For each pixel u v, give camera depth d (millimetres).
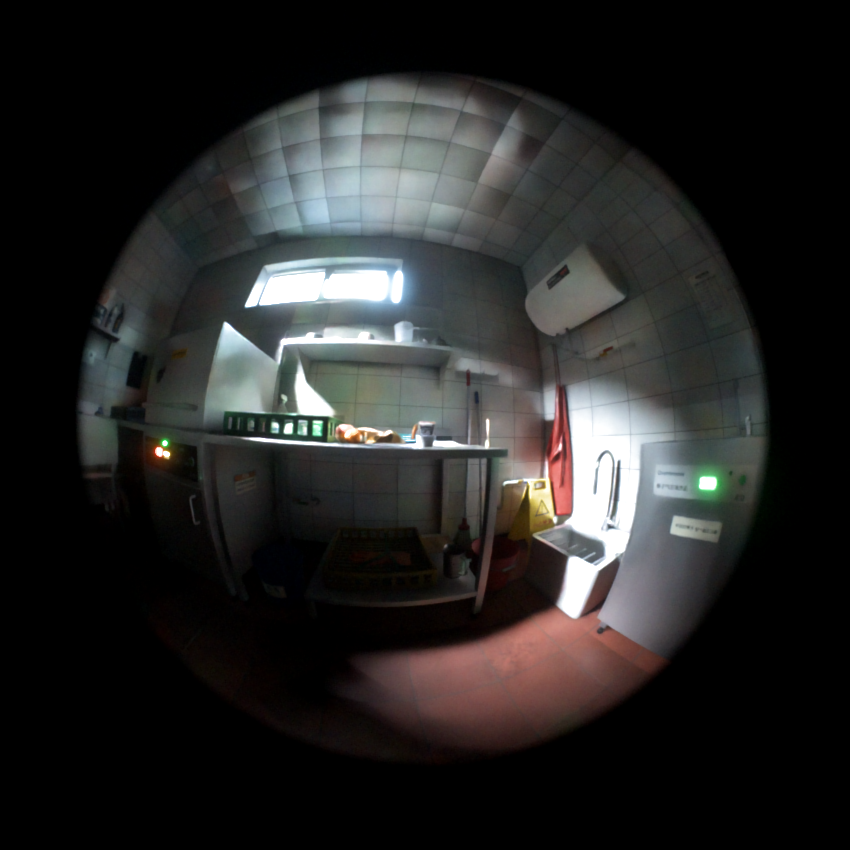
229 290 1157
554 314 1036
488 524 712
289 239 1279
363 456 627
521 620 597
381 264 1551
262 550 705
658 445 376
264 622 425
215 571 433
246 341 749
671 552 222
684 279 270
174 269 650
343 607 700
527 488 1276
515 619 613
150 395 412
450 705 203
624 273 659
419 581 727
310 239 1350
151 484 375
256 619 418
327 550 960
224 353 599
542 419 1604
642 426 717
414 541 1185
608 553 689
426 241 1569
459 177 822
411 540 1186
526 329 1664
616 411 906
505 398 1545
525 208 1003
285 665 254
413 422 1394
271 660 246
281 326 1261
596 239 758
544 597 721
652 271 456
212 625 232
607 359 954
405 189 960
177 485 439
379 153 589
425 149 576
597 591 504
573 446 1263
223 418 640
